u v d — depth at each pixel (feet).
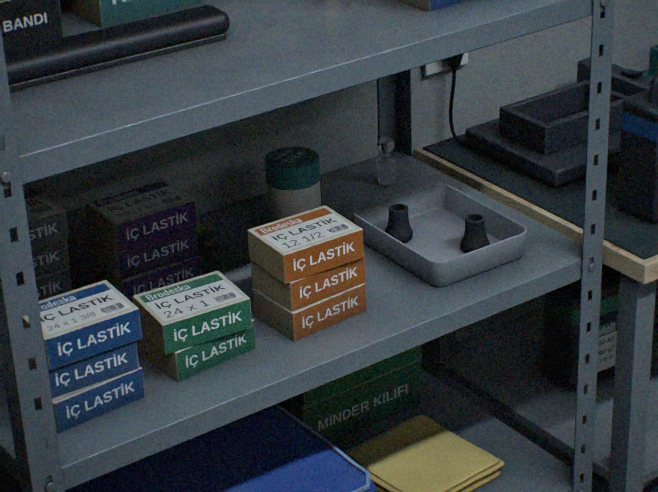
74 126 5.291
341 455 6.949
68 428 5.858
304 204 7.086
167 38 5.832
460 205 7.253
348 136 7.825
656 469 7.638
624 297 7.135
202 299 6.161
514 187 7.622
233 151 7.444
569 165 7.579
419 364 8.032
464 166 7.858
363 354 6.324
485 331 8.837
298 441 6.991
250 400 6.057
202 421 5.953
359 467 6.864
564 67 8.542
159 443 5.868
